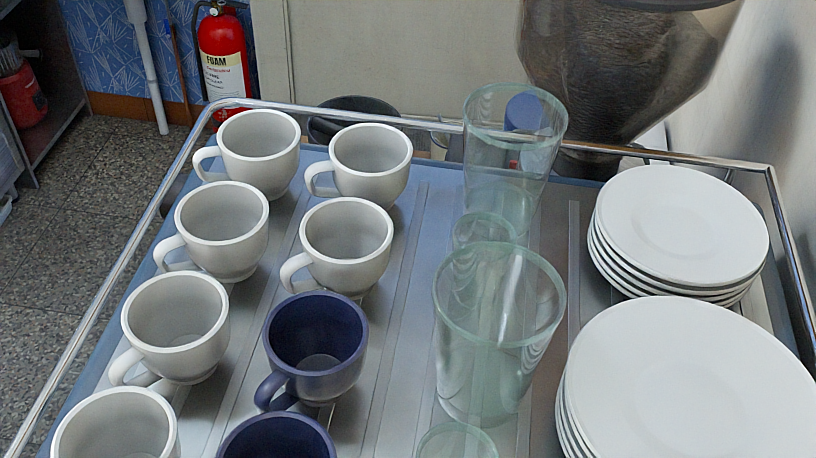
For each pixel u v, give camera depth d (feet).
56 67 8.881
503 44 7.635
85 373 1.591
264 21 7.637
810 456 1.321
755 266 1.654
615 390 1.420
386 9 7.476
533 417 1.540
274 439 1.371
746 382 1.448
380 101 4.173
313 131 4.146
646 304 1.543
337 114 2.010
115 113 9.311
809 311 1.588
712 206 1.809
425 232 1.896
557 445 1.498
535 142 1.968
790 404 1.402
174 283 1.559
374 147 1.956
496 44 7.642
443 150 4.116
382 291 1.757
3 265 7.609
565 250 1.870
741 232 1.744
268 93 8.257
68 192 8.380
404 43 7.726
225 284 1.750
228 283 1.752
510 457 1.476
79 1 8.269
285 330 1.541
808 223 2.025
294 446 1.384
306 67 8.033
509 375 1.609
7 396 6.573
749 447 1.355
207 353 1.467
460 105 8.202
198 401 1.538
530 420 1.531
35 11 8.376
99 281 7.509
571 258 1.847
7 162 7.848
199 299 1.591
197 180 2.015
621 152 1.949
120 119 9.316
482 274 1.805
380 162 1.976
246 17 8.079
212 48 7.739
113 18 8.354
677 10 1.870
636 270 1.665
